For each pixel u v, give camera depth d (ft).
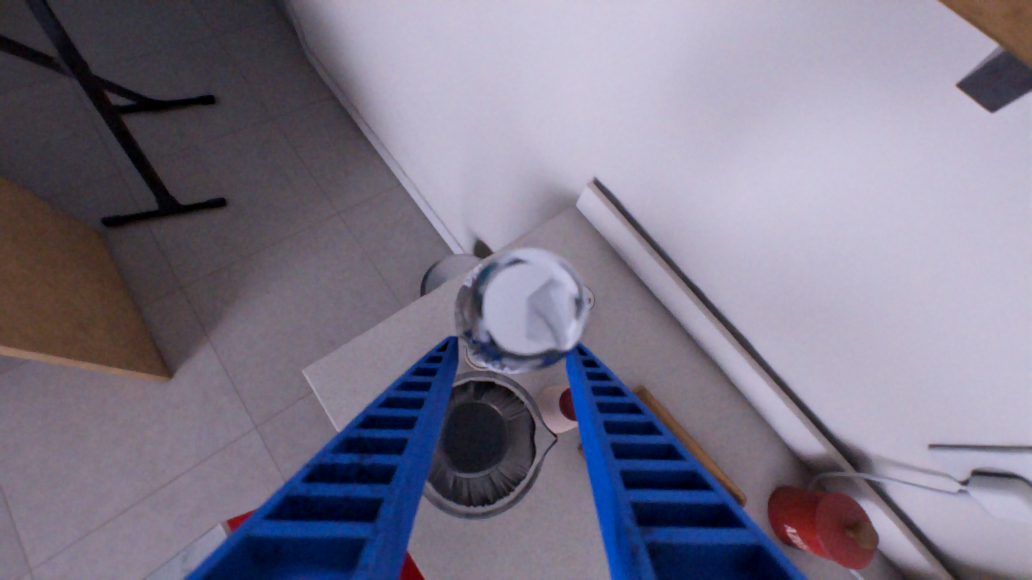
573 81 1.743
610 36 1.462
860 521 1.364
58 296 3.253
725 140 1.319
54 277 3.348
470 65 2.367
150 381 3.976
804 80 1.048
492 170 2.913
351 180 5.292
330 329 4.474
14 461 3.551
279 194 5.033
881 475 1.547
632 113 1.574
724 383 1.846
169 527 3.549
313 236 4.885
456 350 0.583
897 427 1.379
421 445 0.372
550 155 2.198
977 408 1.140
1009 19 0.421
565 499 1.536
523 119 2.221
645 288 1.980
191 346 4.165
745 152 1.285
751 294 1.582
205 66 5.634
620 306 1.915
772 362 1.690
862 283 1.210
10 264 2.996
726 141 1.318
